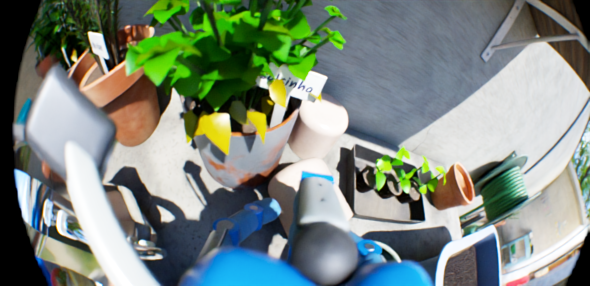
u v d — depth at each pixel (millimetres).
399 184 257
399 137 366
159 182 170
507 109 224
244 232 96
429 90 259
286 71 117
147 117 172
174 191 174
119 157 153
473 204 795
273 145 154
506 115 237
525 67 129
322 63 259
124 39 130
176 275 117
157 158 185
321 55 248
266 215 125
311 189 65
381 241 230
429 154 402
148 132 187
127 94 117
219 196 197
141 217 103
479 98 236
